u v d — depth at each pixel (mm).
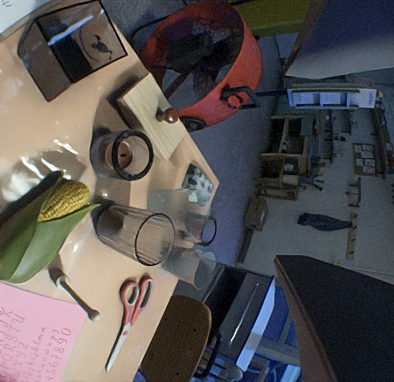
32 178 194
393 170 2307
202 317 606
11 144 168
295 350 1994
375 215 2323
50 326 213
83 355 256
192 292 984
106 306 296
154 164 355
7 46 133
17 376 157
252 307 833
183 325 622
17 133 172
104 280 292
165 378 551
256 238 3037
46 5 146
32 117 182
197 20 869
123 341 319
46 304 212
